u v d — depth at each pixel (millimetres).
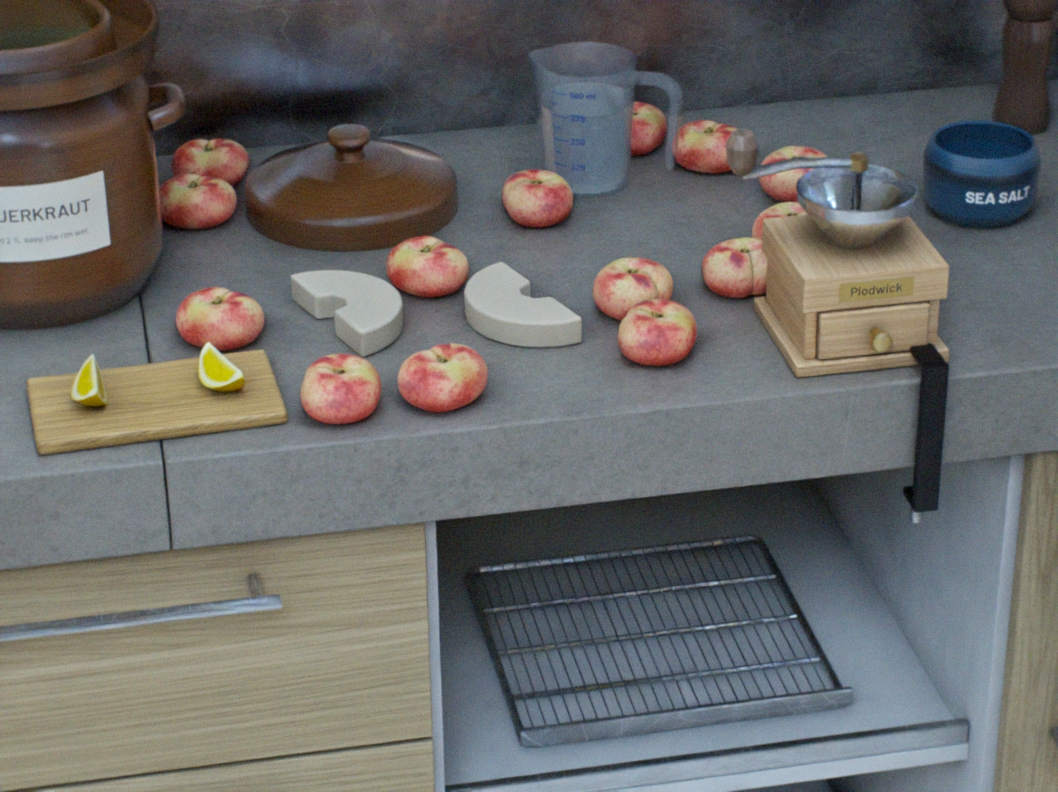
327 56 2361
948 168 2188
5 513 1854
